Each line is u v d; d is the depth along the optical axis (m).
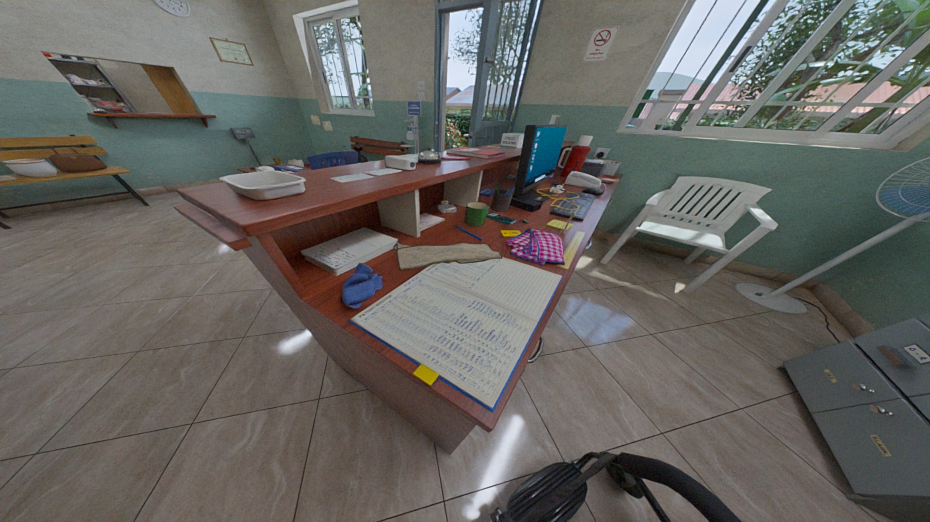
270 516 0.642
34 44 1.884
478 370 0.371
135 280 1.449
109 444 0.760
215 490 0.680
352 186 0.537
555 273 0.628
